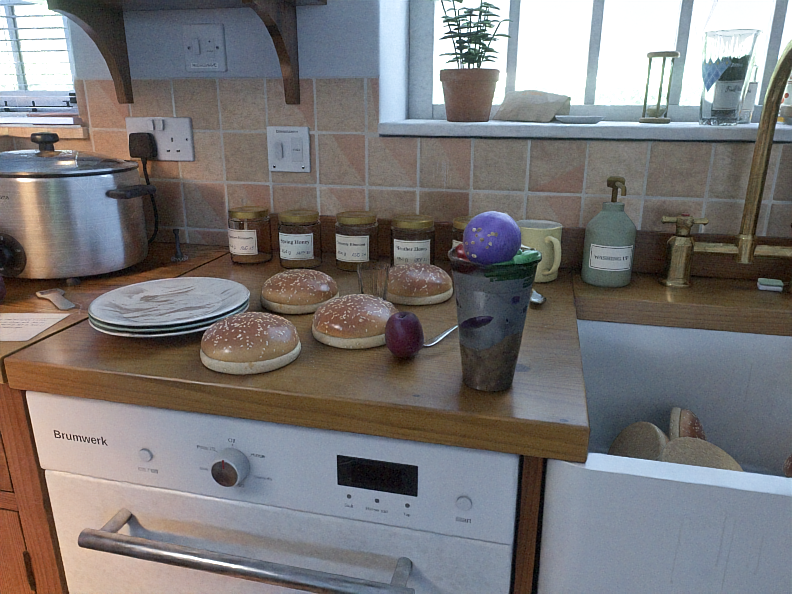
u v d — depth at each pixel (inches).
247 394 25.10
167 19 45.45
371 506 26.00
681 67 47.16
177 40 45.75
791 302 35.99
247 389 25.05
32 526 31.80
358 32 42.51
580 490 22.72
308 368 26.79
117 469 28.84
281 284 33.90
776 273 39.92
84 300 35.82
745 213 37.15
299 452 26.04
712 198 40.20
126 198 38.41
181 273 41.61
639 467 22.40
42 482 30.90
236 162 47.37
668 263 38.85
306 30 43.30
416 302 34.98
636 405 38.43
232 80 45.48
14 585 33.60
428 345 29.10
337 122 44.57
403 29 48.83
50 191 36.71
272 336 26.64
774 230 39.87
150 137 47.68
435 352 28.56
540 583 25.68
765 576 21.99
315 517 27.12
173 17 45.30
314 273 35.17
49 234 37.41
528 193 42.91
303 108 44.85
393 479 25.23
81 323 32.11
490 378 24.36
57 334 30.58
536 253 22.65
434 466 24.66
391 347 27.30
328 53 43.42
